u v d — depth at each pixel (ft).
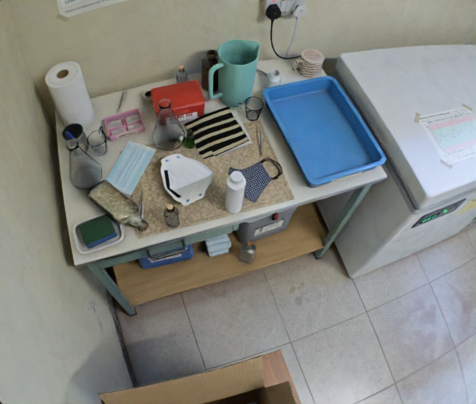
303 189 4.042
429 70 4.839
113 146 4.143
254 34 4.555
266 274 6.316
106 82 4.416
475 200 4.922
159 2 3.722
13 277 2.180
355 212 5.544
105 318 4.824
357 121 4.323
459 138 4.300
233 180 3.384
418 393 5.420
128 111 4.274
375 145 4.139
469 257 6.644
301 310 6.066
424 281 6.387
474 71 4.999
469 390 5.346
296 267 6.401
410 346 5.829
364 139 4.289
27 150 3.258
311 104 4.577
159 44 4.219
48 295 2.810
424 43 5.626
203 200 3.893
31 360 1.968
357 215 5.508
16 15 3.082
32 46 3.532
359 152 4.298
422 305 6.178
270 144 4.259
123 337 5.680
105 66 4.203
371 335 5.913
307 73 4.731
